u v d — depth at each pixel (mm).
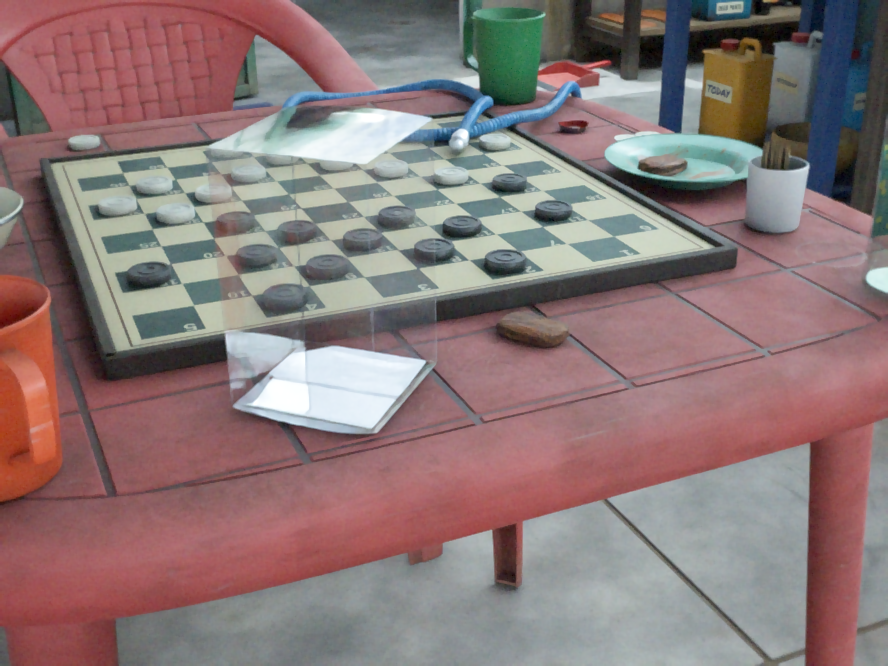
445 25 5568
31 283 585
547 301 791
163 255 844
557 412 650
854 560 896
